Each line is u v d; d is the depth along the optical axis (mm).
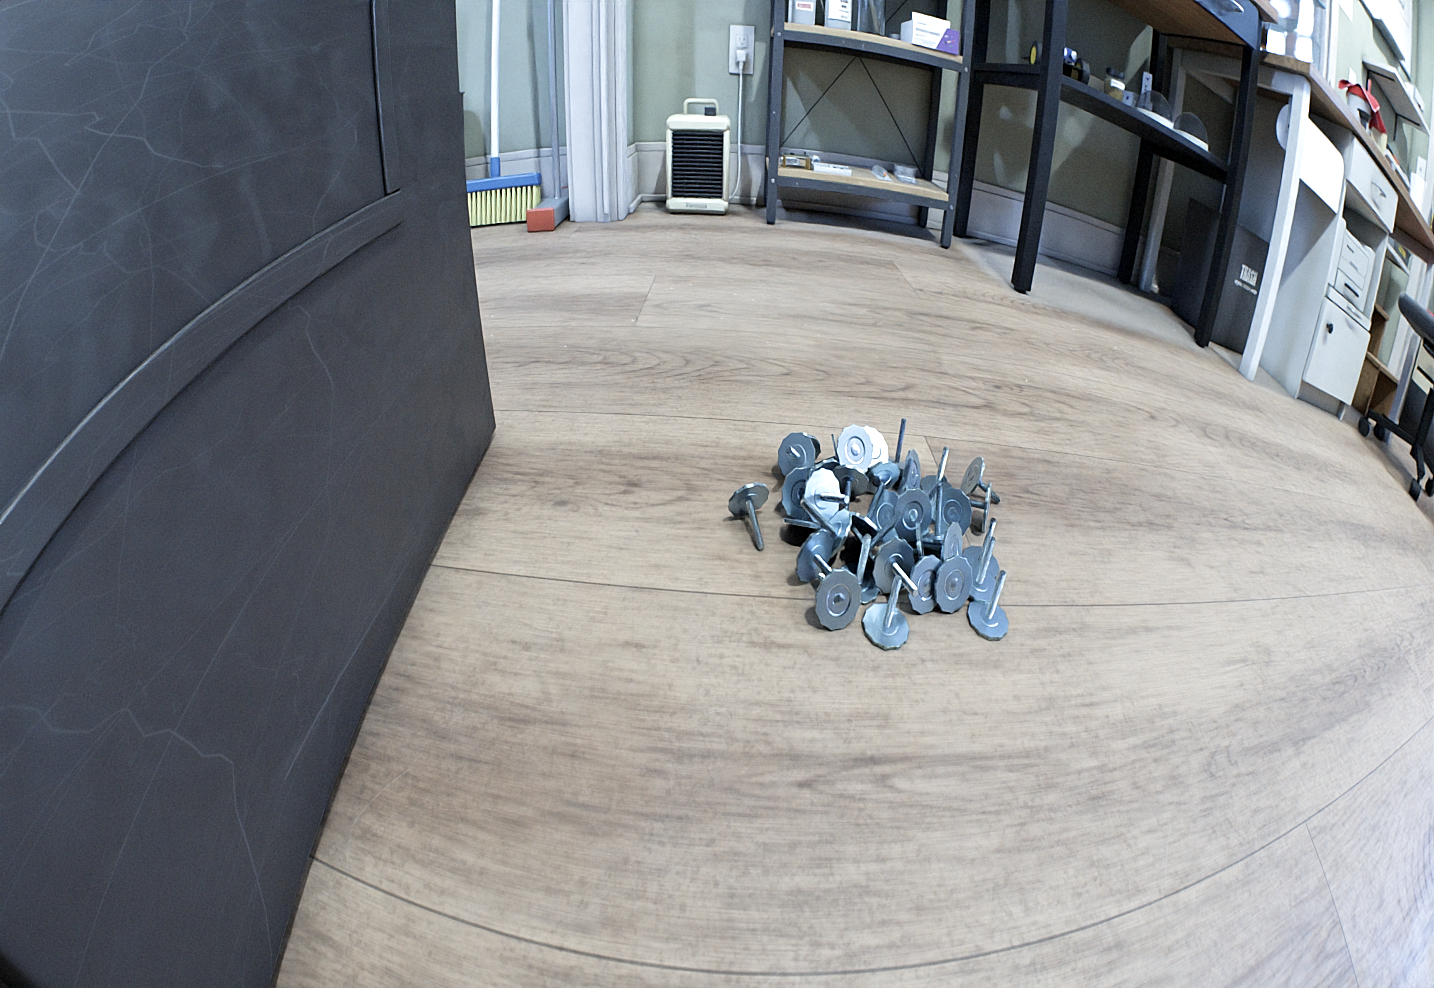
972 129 1270
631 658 364
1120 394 731
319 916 211
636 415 596
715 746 319
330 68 221
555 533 453
